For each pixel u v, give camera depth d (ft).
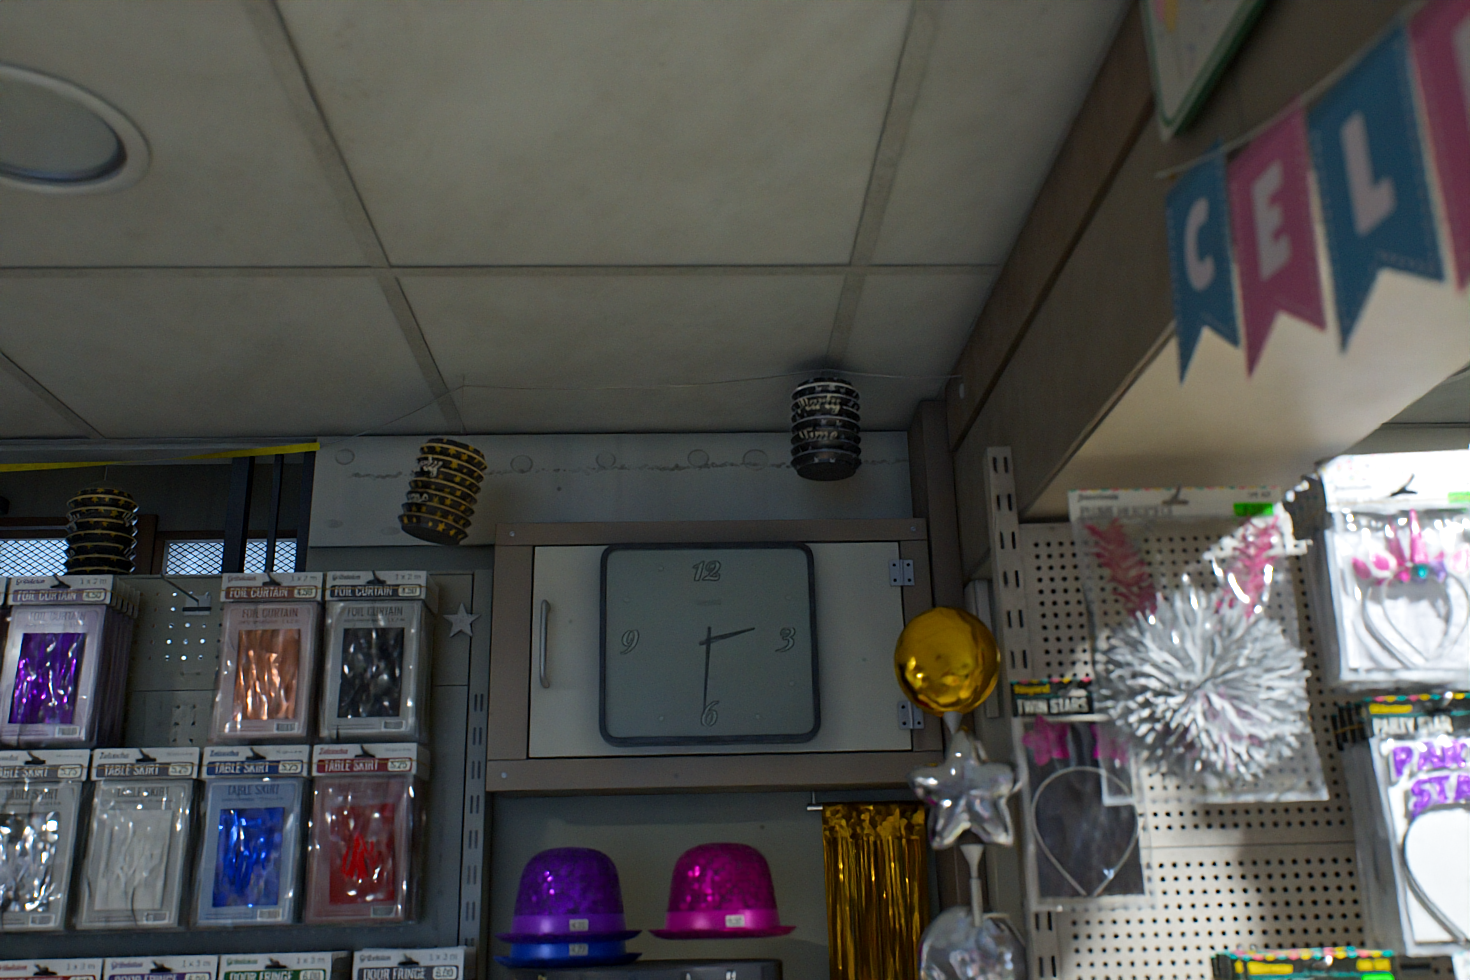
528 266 5.315
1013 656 5.281
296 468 10.657
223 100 4.200
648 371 6.362
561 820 6.492
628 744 6.068
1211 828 4.964
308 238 5.053
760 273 5.400
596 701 6.223
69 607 6.069
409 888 5.854
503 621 6.336
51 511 10.458
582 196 4.819
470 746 6.318
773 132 4.460
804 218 5.009
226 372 6.249
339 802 5.839
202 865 5.731
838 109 4.342
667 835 6.489
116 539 6.653
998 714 6.052
